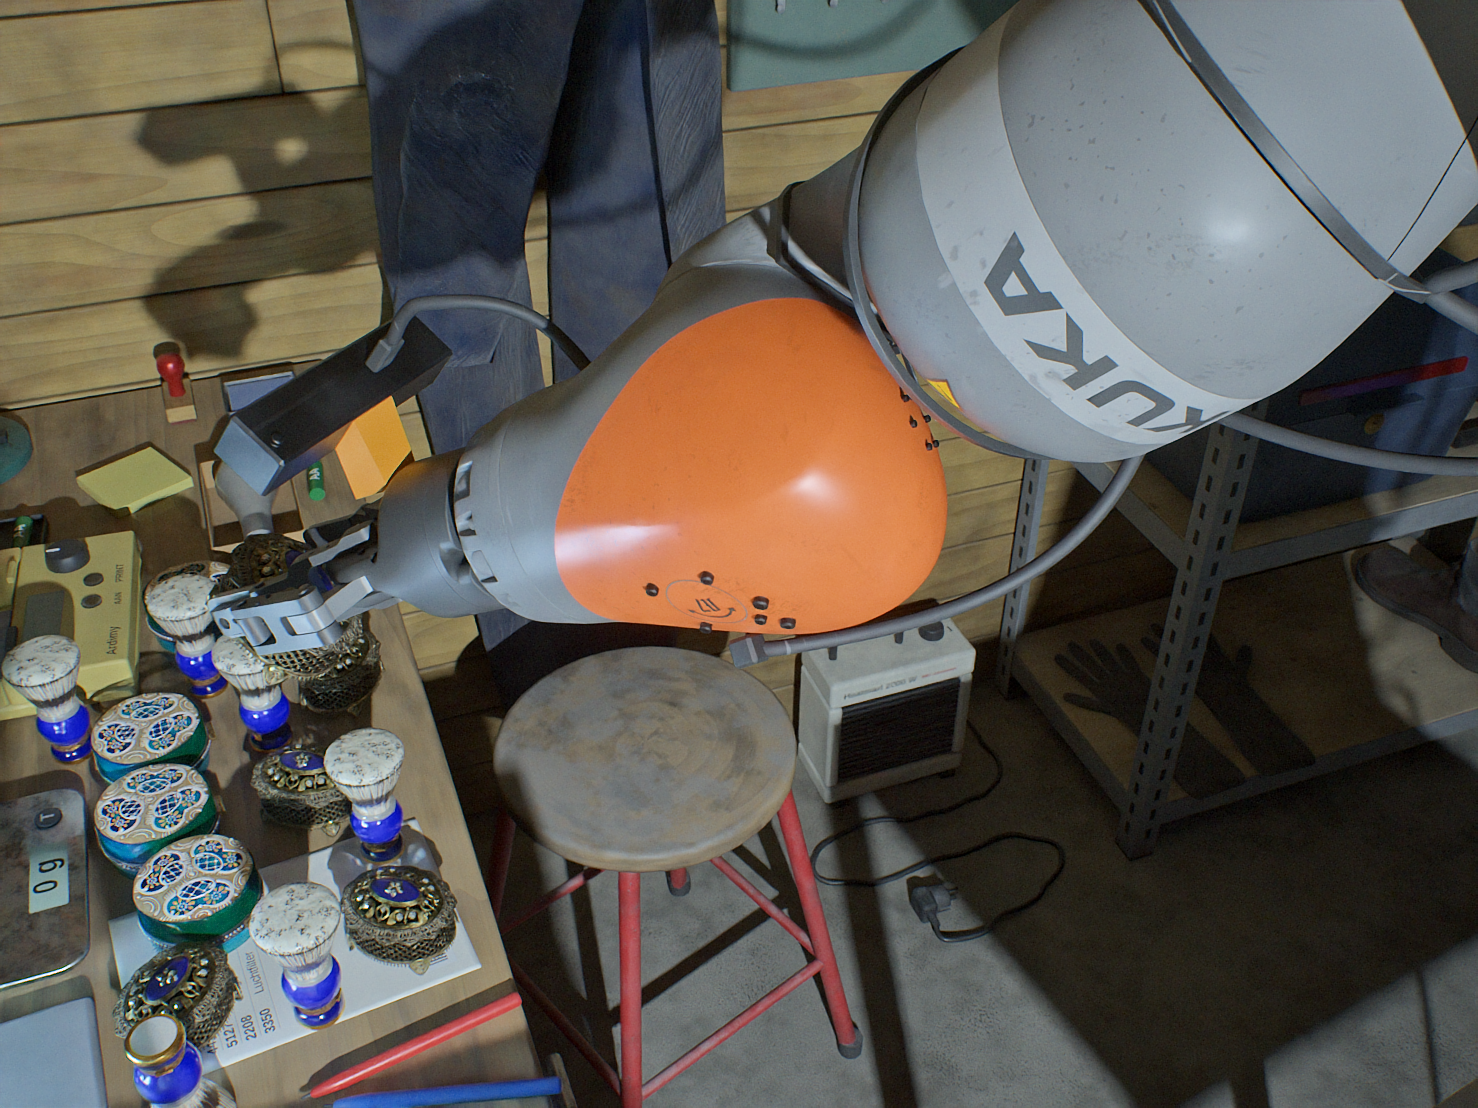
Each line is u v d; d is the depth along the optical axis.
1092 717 2.117
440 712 1.953
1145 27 0.366
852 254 0.440
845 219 0.441
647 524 0.531
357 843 1.038
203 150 1.436
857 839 2.057
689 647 2.052
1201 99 0.357
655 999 1.839
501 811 1.560
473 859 1.029
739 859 2.024
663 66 1.384
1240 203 0.359
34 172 1.391
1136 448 0.438
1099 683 2.167
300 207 1.503
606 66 1.423
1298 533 1.762
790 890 1.982
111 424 1.481
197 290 1.516
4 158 1.375
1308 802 2.125
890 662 2.003
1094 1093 1.741
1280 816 2.103
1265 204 0.359
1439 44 0.360
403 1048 0.895
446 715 1.960
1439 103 0.364
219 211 1.475
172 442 1.455
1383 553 2.360
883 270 0.427
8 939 0.946
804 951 1.901
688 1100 1.726
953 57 0.436
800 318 0.537
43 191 1.404
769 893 1.977
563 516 0.563
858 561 0.519
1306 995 1.857
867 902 1.967
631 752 1.483
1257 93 0.355
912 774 2.129
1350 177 0.362
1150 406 0.409
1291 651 2.242
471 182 1.396
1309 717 2.124
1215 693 2.153
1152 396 0.404
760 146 1.654
